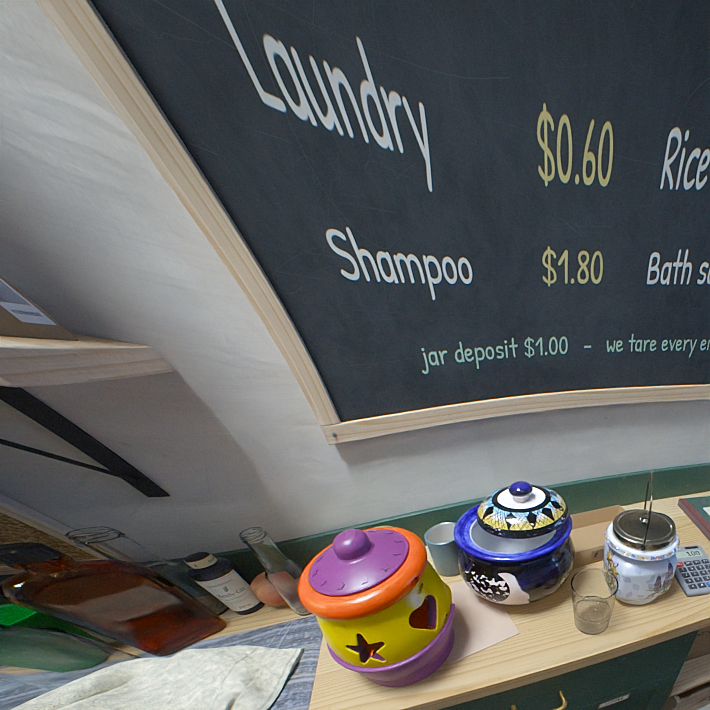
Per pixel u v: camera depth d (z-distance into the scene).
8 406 0.484
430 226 0.456
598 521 0.867
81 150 0.397
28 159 0.397
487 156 0.441
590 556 0.741
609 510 0.857
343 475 0.645
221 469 0.567
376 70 0.396
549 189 0.473
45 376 0.355
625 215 0.517
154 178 0.407
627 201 0.508
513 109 0.431
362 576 0.412
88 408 0.493
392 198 0.435
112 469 0.532
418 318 0.512
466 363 0.580
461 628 0.623
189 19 0.370
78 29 0.362
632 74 0.453
